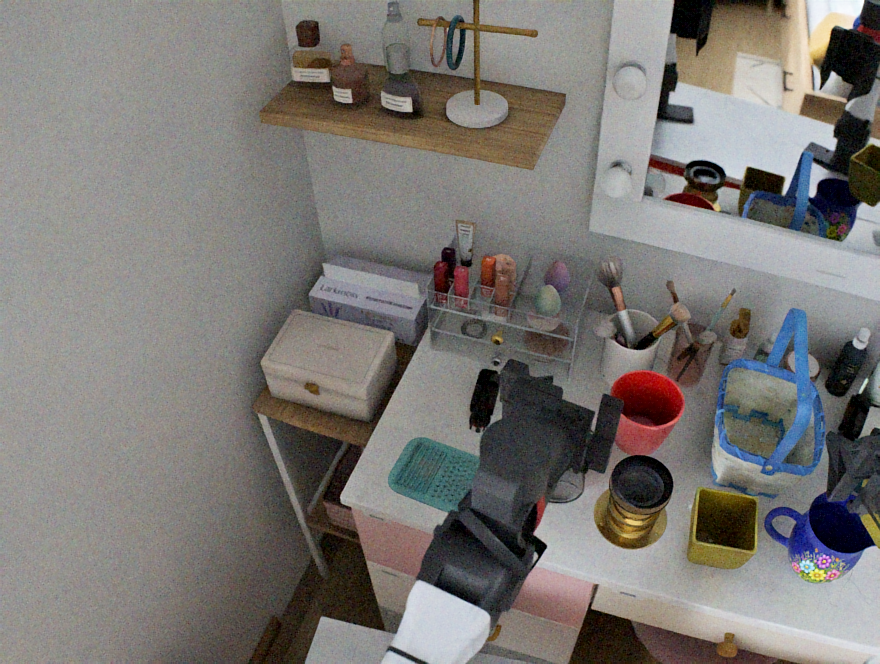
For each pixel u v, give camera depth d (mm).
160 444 1087
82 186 808
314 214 1398
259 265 1251
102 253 871
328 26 1101
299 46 1028
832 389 1145
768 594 931
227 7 973
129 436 1007
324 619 980
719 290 1195
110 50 788
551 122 989
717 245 1080
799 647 941
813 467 928
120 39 798
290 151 1252
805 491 1036
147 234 947
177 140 956
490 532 583
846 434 1063
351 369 1187
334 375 1180
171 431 1108
